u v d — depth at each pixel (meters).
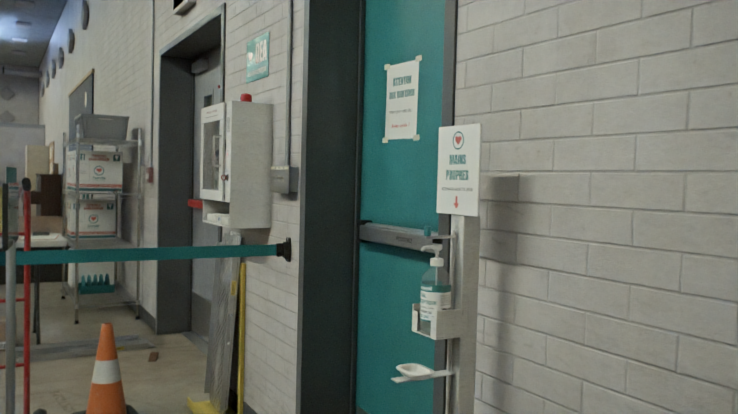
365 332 2.670
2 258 2.239
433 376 1.492
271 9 2.936
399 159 2.448
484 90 1.655
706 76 1.138
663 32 1.211
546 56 1.469
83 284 5.737
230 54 3.448
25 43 14.914
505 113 1.586
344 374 2.721
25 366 2.807
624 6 1.287
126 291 5.857
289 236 2.750
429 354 2.276
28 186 2.650
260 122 2.887
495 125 1.618
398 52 2.456
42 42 15.121
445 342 1.786
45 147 15.051
